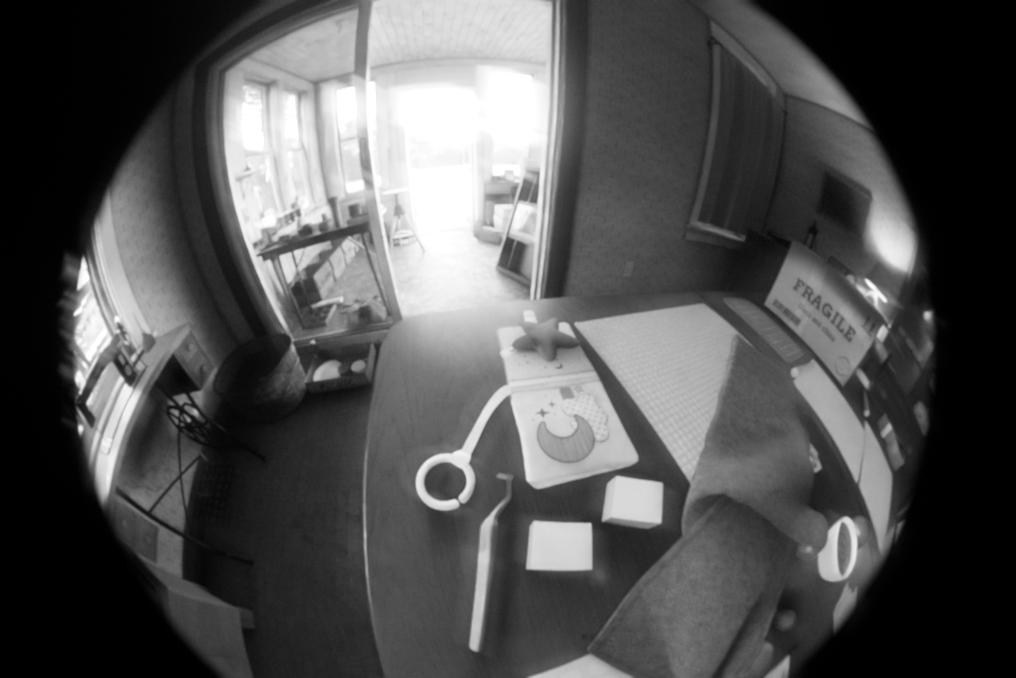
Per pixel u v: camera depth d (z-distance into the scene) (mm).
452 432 268
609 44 546
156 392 402
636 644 100
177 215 429
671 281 1705
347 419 1102
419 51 1398
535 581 159
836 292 283
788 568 86
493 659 105
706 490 167
